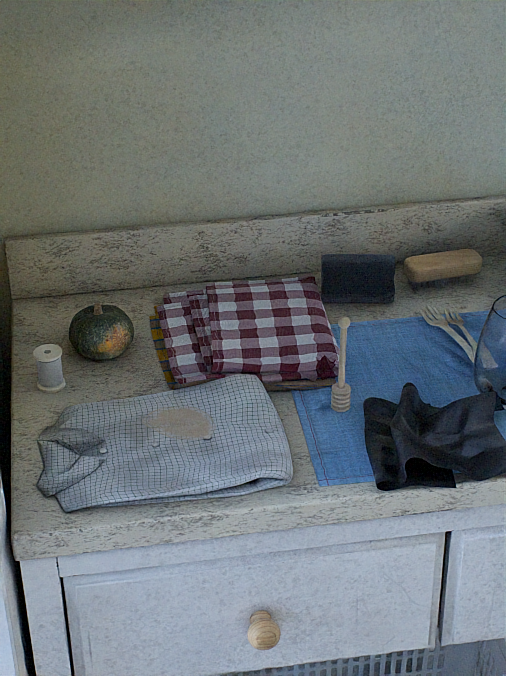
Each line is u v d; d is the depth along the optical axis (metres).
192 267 1.548
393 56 1.464
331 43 1.444
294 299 1.485
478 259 1.534
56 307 1.516
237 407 1.303
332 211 1.546
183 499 1.203
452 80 1.492
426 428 1.275
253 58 1.438
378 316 1.489
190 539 1.202
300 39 1.435
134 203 1.510
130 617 1.258
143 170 1.489
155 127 1.463
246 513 1.196
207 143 1.484
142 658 1.290
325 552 1.260
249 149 1.497
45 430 1.301
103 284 1.540
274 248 1.552
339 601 1.292
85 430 1.291
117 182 1.492
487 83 1.501
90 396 1.357
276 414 1.304
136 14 1.390
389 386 1.364
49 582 1.217
